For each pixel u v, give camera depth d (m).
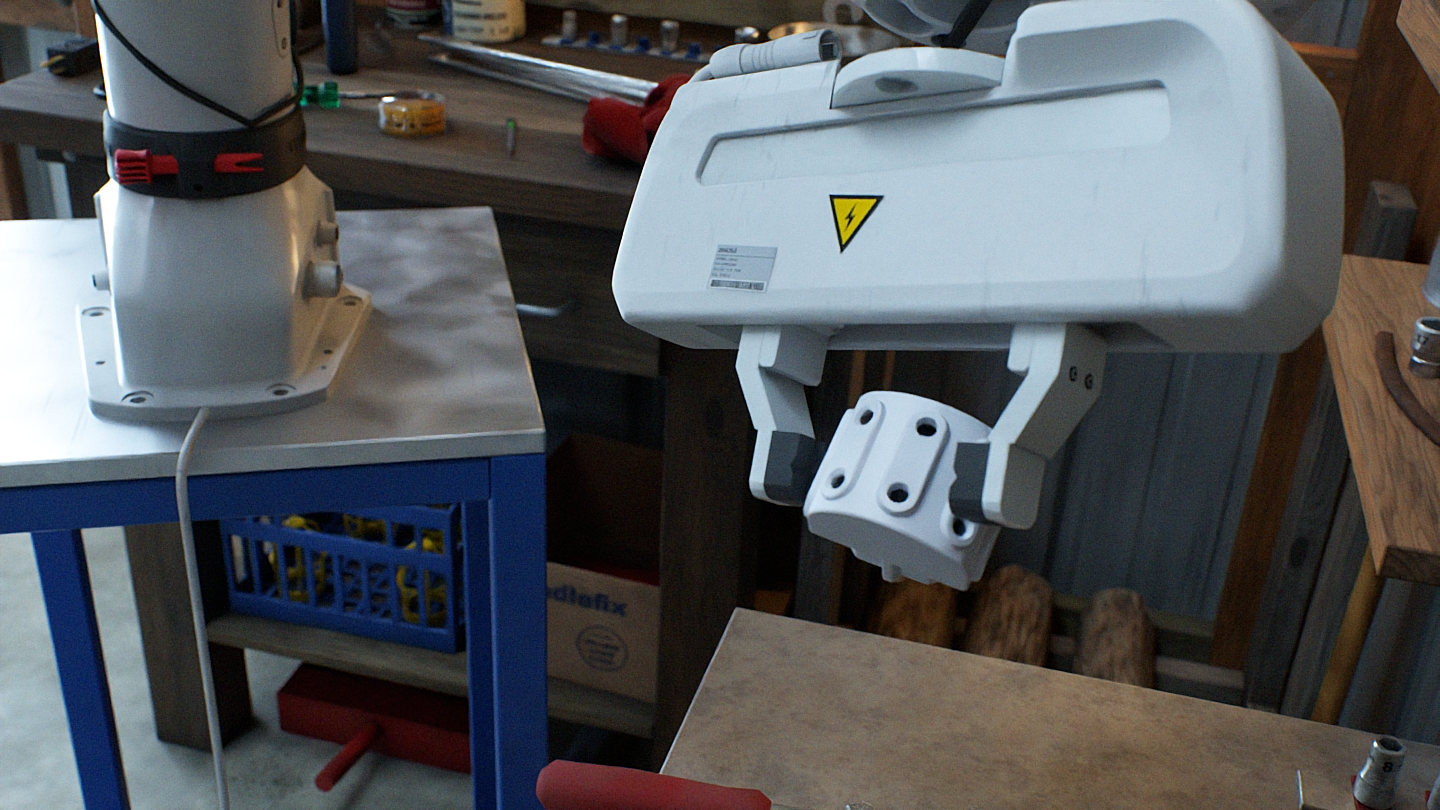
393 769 1.897
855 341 0.410
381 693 1.929
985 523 0.359
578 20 1.851
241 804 1.829
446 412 0.880
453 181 1.359
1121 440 1.943
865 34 1.739
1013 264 0.347
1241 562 1.931
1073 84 0.348
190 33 0.851
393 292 1.033
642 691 1.720
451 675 1.753
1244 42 0.315
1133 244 0.327
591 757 1.848
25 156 2.324
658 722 1.679
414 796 1.855
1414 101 1.631
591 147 1.392
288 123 0.914
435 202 1.373
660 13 1.802
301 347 0.905
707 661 1.622
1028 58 0.351
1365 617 1.306
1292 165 0.311
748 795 0.626
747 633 0.759
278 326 0.875
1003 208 0.352
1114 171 0.335
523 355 0.953
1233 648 1.989
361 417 0.870
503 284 1.055
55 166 2.312
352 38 1.598
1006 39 0.413
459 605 1.868
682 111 0.436
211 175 0.872
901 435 0.370
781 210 0.400
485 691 1.378
